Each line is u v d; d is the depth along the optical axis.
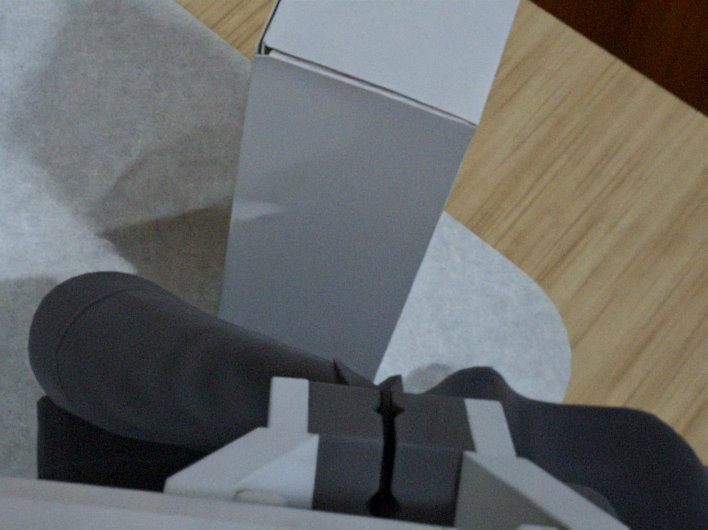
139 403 0.262
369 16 0.250
